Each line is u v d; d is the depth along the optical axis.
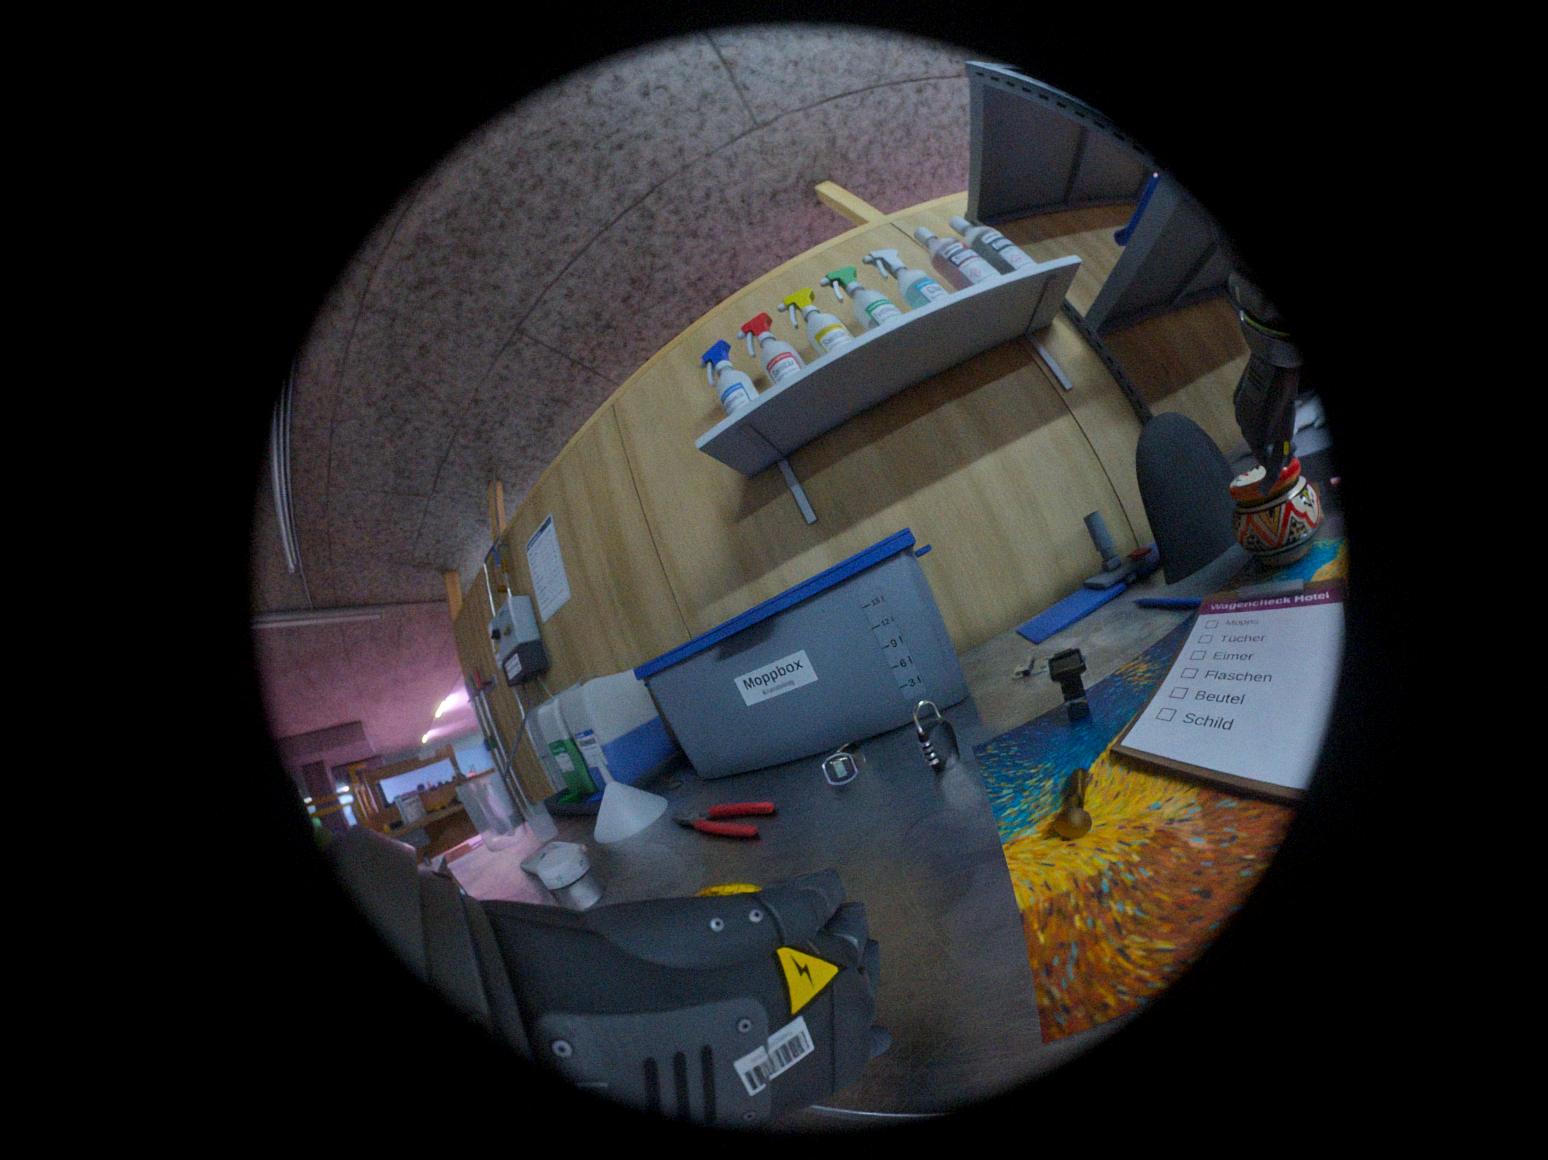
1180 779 0.085
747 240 0.784
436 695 3.209
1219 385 0.297
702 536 0.720
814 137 0.439
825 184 0.614
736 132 0.378
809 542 0.643
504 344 0.676
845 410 0.571
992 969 0.067
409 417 0.593
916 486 0.577
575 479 0.876
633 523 0.789
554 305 0.676
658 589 0.764
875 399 0.571
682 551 0.739
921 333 0.415
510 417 0.956
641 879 0.240
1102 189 0.271
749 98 0.275
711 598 0.716
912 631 0.386
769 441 0.568
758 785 0.408
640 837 0.343
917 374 0.532
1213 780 0.062
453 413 0.740
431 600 1.535
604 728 0.575
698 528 0.723
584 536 0.858
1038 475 0.501
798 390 0.458
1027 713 0.264
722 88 0.227
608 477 0.822
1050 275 0.310
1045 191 0.342
